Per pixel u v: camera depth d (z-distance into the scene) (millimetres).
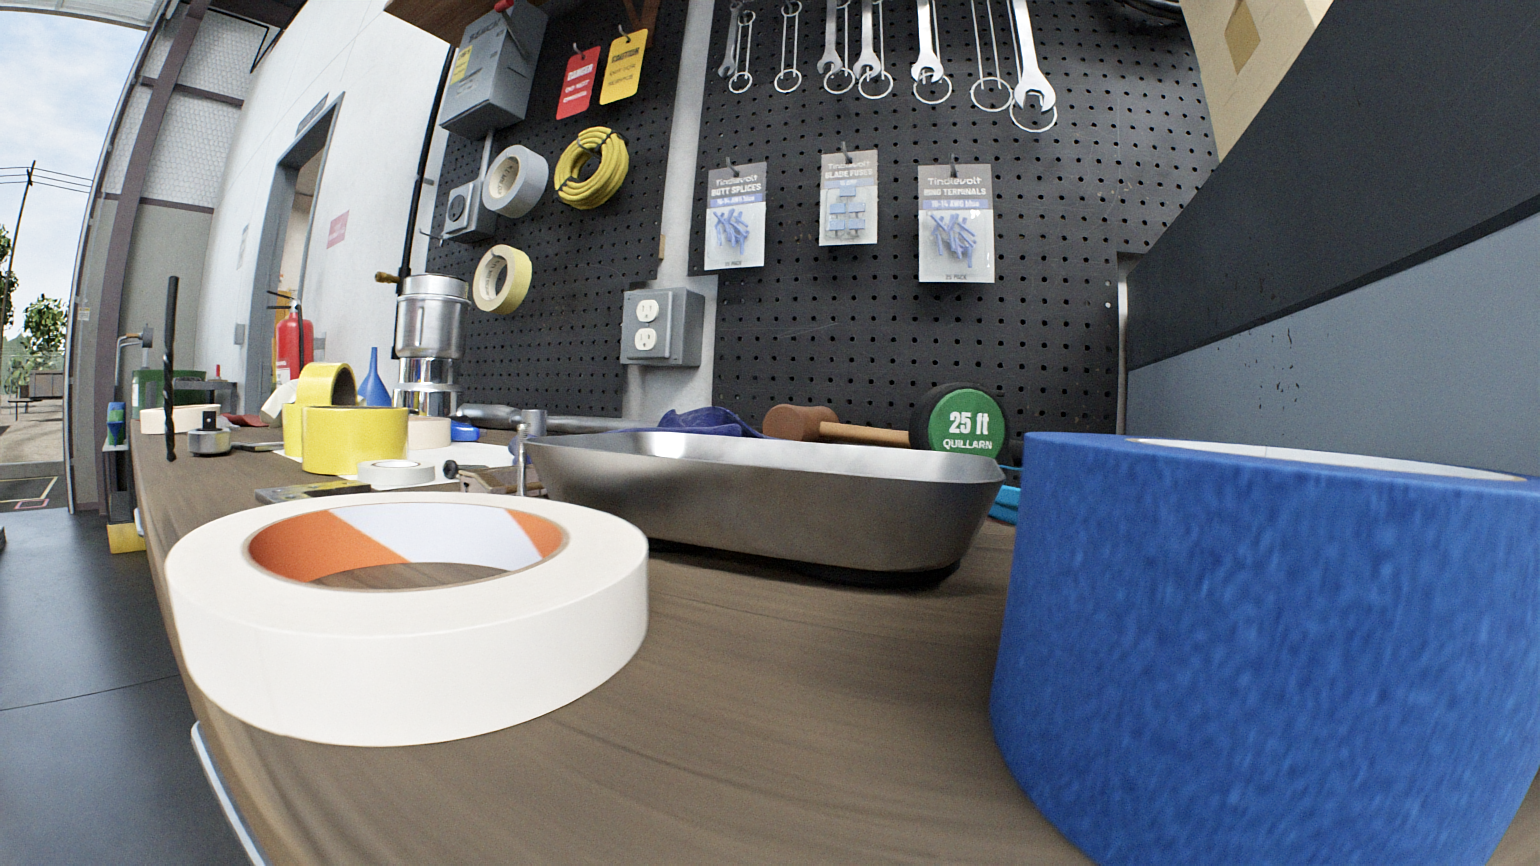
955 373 607
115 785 395
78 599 913
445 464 276
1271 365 200
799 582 155
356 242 1226
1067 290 551
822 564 155
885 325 638
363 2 1447
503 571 142
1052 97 496
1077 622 56
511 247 812
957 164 593
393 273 1118
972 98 578
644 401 805
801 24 662
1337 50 90
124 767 466
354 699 55
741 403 715
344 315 1247
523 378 879
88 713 504
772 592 145
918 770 67
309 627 54
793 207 678
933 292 613
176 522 119
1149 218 505
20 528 990
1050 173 549
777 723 81
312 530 109
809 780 66
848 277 653
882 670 100
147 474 171
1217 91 246
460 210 857
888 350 637
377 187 1183
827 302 665
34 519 1201
